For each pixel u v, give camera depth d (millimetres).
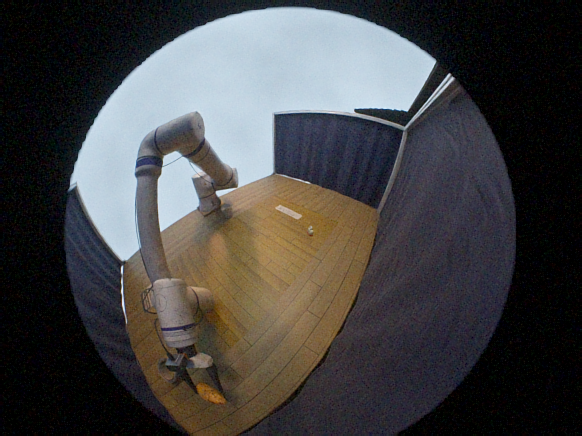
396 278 249
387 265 341
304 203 1015
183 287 242
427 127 195
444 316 54
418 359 50
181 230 742
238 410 131
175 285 220
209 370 158
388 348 112
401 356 78
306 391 191
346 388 109
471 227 53
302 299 483
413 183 333
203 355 186
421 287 132
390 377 65
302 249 674
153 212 259
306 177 1332
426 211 197
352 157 914
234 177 788
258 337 364
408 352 72
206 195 814
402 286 192
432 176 181
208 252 625
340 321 412
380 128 626
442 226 130
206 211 874
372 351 143
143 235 231
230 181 768
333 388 131
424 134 236
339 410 62
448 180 114
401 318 139
